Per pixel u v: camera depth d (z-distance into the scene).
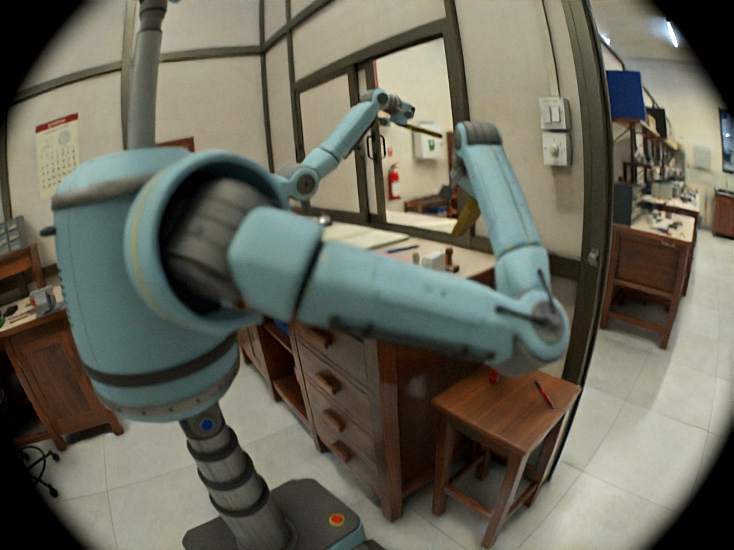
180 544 0.919
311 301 0.356
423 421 1.081
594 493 0.997
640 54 4.464
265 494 0.732
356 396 0.992
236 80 2.085
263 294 0.348
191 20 1.735
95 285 0.375
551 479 1.144
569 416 1.007
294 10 1.682
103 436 1.458
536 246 0.467
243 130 2.223
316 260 0.360
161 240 0.363
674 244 1.601
